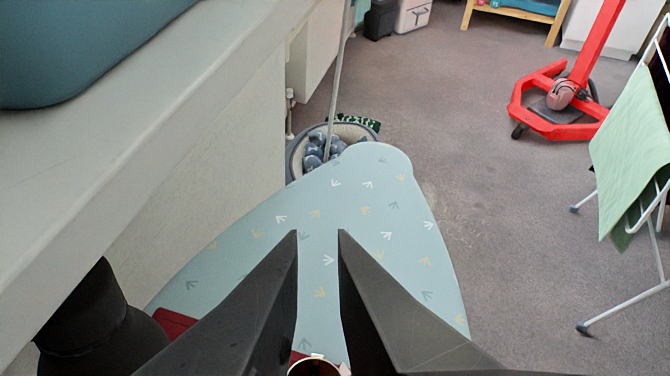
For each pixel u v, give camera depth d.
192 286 0.515
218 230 0.727
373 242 0.576
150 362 0.073
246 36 0.191
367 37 2.761
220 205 0.710
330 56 2.191
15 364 0.387
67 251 0.121
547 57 2.762
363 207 0.616
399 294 0.093
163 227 0.562
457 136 2.170
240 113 0.694
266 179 0.888
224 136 0.661
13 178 0.126
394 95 2.368
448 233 1.753
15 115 0.144
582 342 1.478
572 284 1.631
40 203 0.121
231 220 0.769
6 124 0.141
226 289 0.515
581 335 1.495
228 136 0.674
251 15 0.201
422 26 2.892
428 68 2.576
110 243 0.138
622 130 1.399
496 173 2.009
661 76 1.546
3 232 0.113
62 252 0.120
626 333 1.512
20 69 0.131
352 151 0.693
